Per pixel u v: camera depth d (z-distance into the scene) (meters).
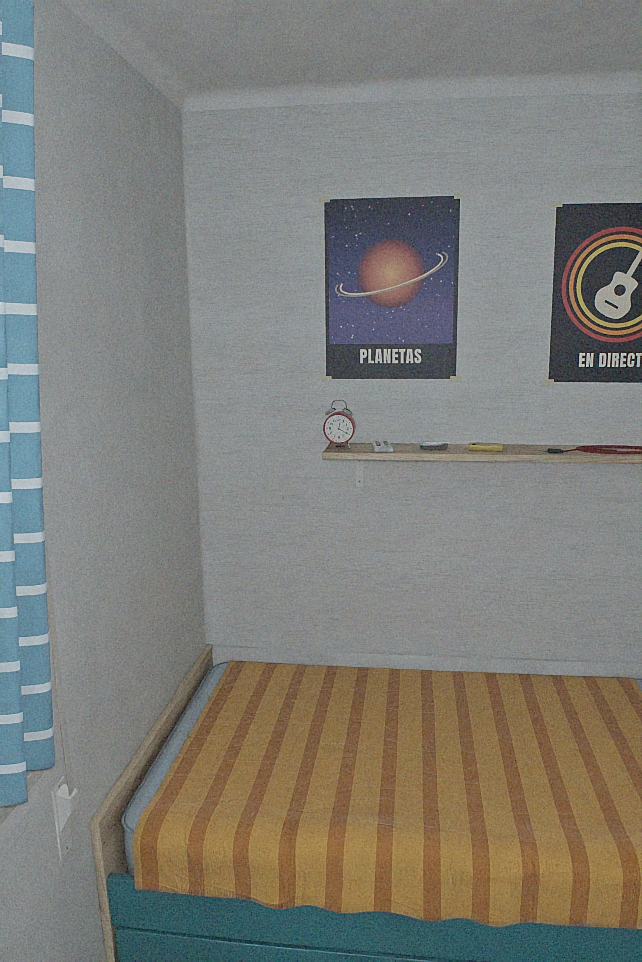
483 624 2.416
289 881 1.569
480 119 2.083
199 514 2.447
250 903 1.605
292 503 2.408
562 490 2.287
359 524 2.395
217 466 2.413
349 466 2.356
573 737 1.983
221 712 2.142
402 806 1.704
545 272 2.153
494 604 2.396
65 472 1.493
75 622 1.546
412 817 1.660
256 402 2.349
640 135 2.038
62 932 1.484
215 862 1.590
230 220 2.234
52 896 1.443
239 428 2.375
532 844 1.554
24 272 1.034
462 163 2.115
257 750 1.944
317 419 2.336
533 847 1.545
